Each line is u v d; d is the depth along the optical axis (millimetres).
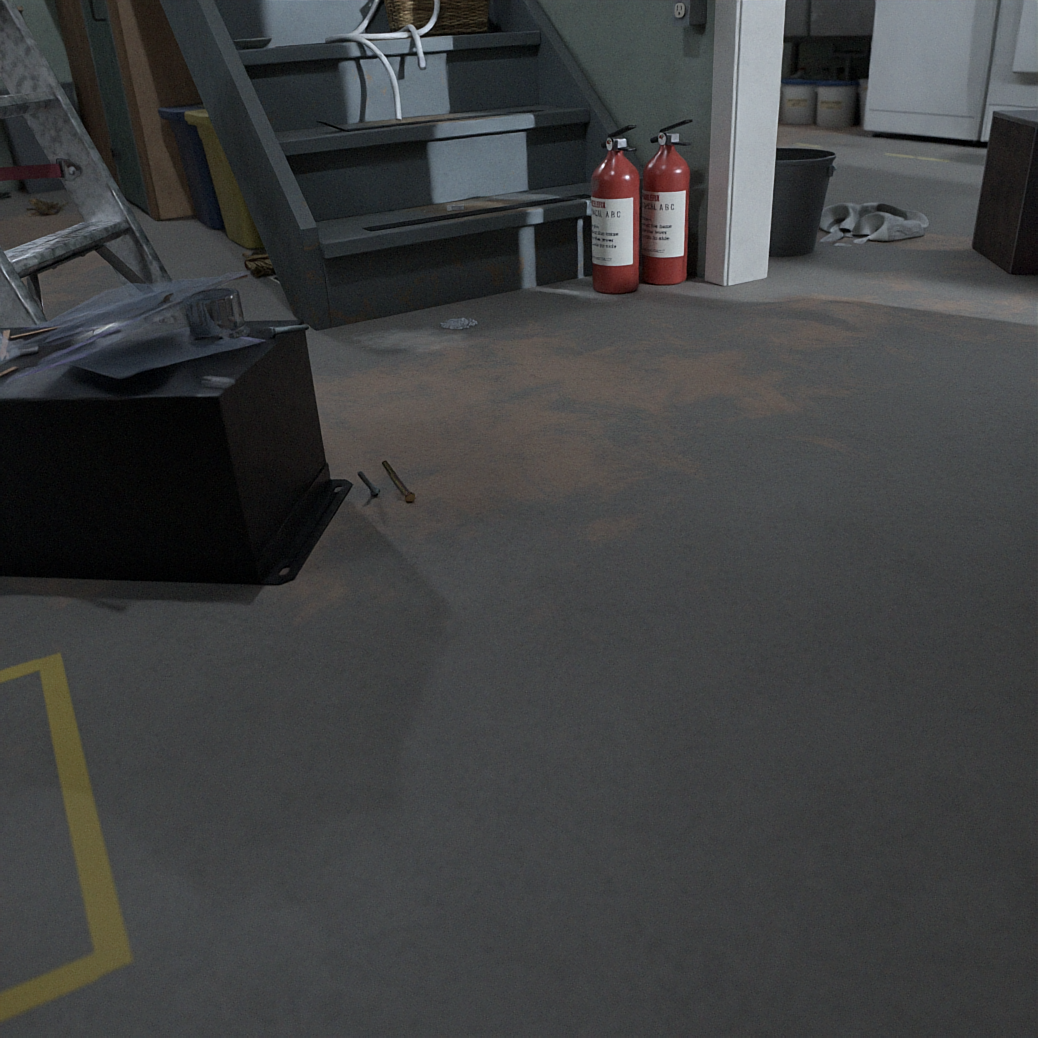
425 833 729
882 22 4425
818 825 713
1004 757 765
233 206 2803
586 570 1068
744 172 2046
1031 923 621
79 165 1682
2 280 1391
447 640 960
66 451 1020
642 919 647
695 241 2214
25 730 861
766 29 1922
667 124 2178
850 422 1410
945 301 1971
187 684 914
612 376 1643
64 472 1034
